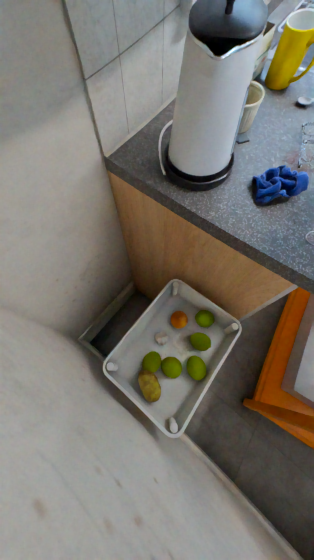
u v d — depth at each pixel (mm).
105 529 210
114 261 959
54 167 489
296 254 461
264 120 628
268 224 492
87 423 349
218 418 1131
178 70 631
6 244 503
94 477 253
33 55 377
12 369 322
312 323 1079
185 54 384
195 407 588
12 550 146
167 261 792
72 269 746
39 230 548
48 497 189
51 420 280
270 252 462
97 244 778
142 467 376
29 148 432
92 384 572
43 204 516
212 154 465
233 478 1048
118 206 722
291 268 448
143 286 1255
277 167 530
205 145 448
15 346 409
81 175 555
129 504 266
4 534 149
